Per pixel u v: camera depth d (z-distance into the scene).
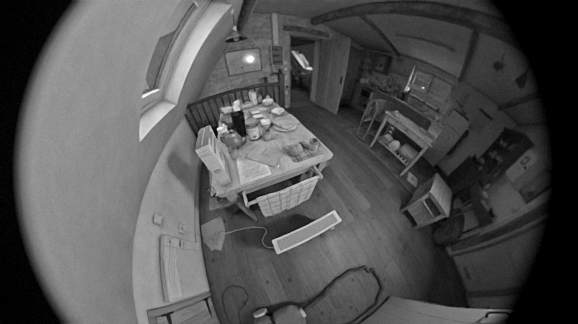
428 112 1.420
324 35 1.694
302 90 4.680
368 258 0.799
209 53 0.851
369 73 2.524
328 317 0.485
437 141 1.224
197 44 0.491
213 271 0.776
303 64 4.089
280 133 0.871
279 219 1.160
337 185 1.399
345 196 1.291
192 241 0.842
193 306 0.369
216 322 0.399
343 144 1.943
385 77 2.125
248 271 0.814
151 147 0.524
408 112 1.725
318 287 0.699
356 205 1.201
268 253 0.935
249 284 0.731
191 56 0.544
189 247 0.694
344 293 0.621
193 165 1.439
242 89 1.479
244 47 1.556
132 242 0.259
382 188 1.312
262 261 0.883
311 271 0.806
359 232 0.994
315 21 1.290
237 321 0.466
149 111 0.486
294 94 4.149
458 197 0.636
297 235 0.718
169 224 0.651
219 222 1.123
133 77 0.132
